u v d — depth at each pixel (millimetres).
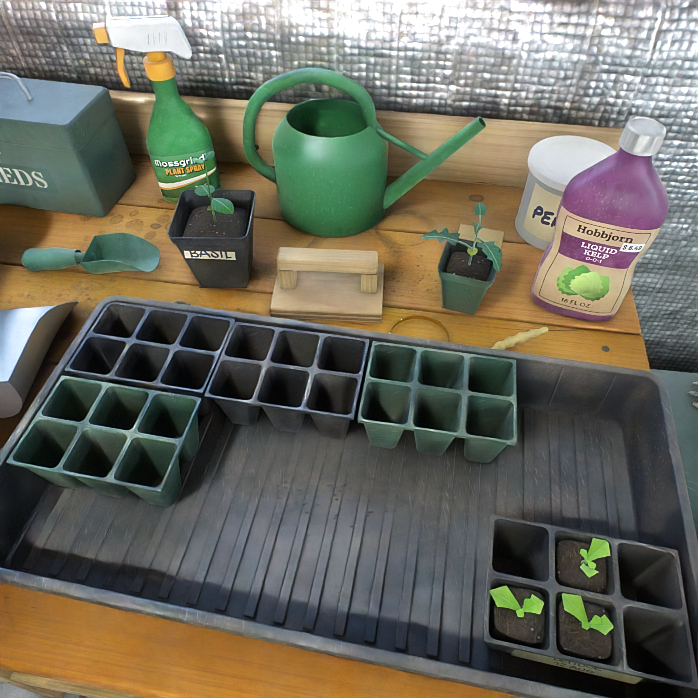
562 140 685
